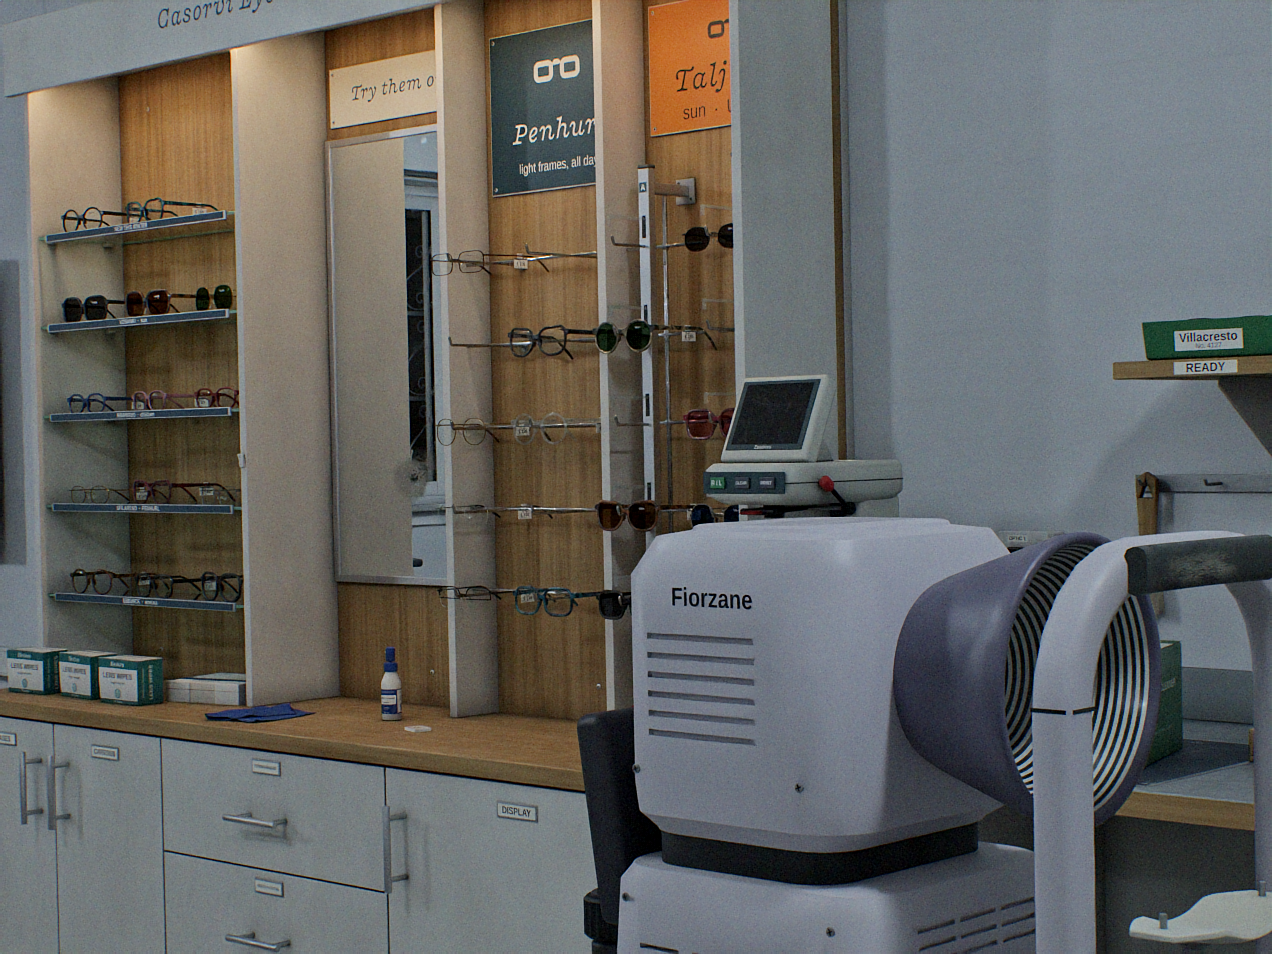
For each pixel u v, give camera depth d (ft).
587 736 4.446
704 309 11.922
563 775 10.832
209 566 14.985
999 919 4.182
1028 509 10.729
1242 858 9.834
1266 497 9.885
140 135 15.381
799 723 4.004
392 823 11.758
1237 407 9.322
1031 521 10.720
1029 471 10.719
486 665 13.026
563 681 12.728
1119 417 10.377
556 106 12.614
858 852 4.107
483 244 13.011
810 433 9.785
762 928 4.072
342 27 13.884
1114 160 10.355
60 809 13.911
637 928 4.286
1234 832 9.856
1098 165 10.414
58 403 15.196
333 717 13.010
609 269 11.977
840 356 11.345
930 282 11.080
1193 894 10.003
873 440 11.348
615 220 12.010
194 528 15.088
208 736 12.784
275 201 13.730
